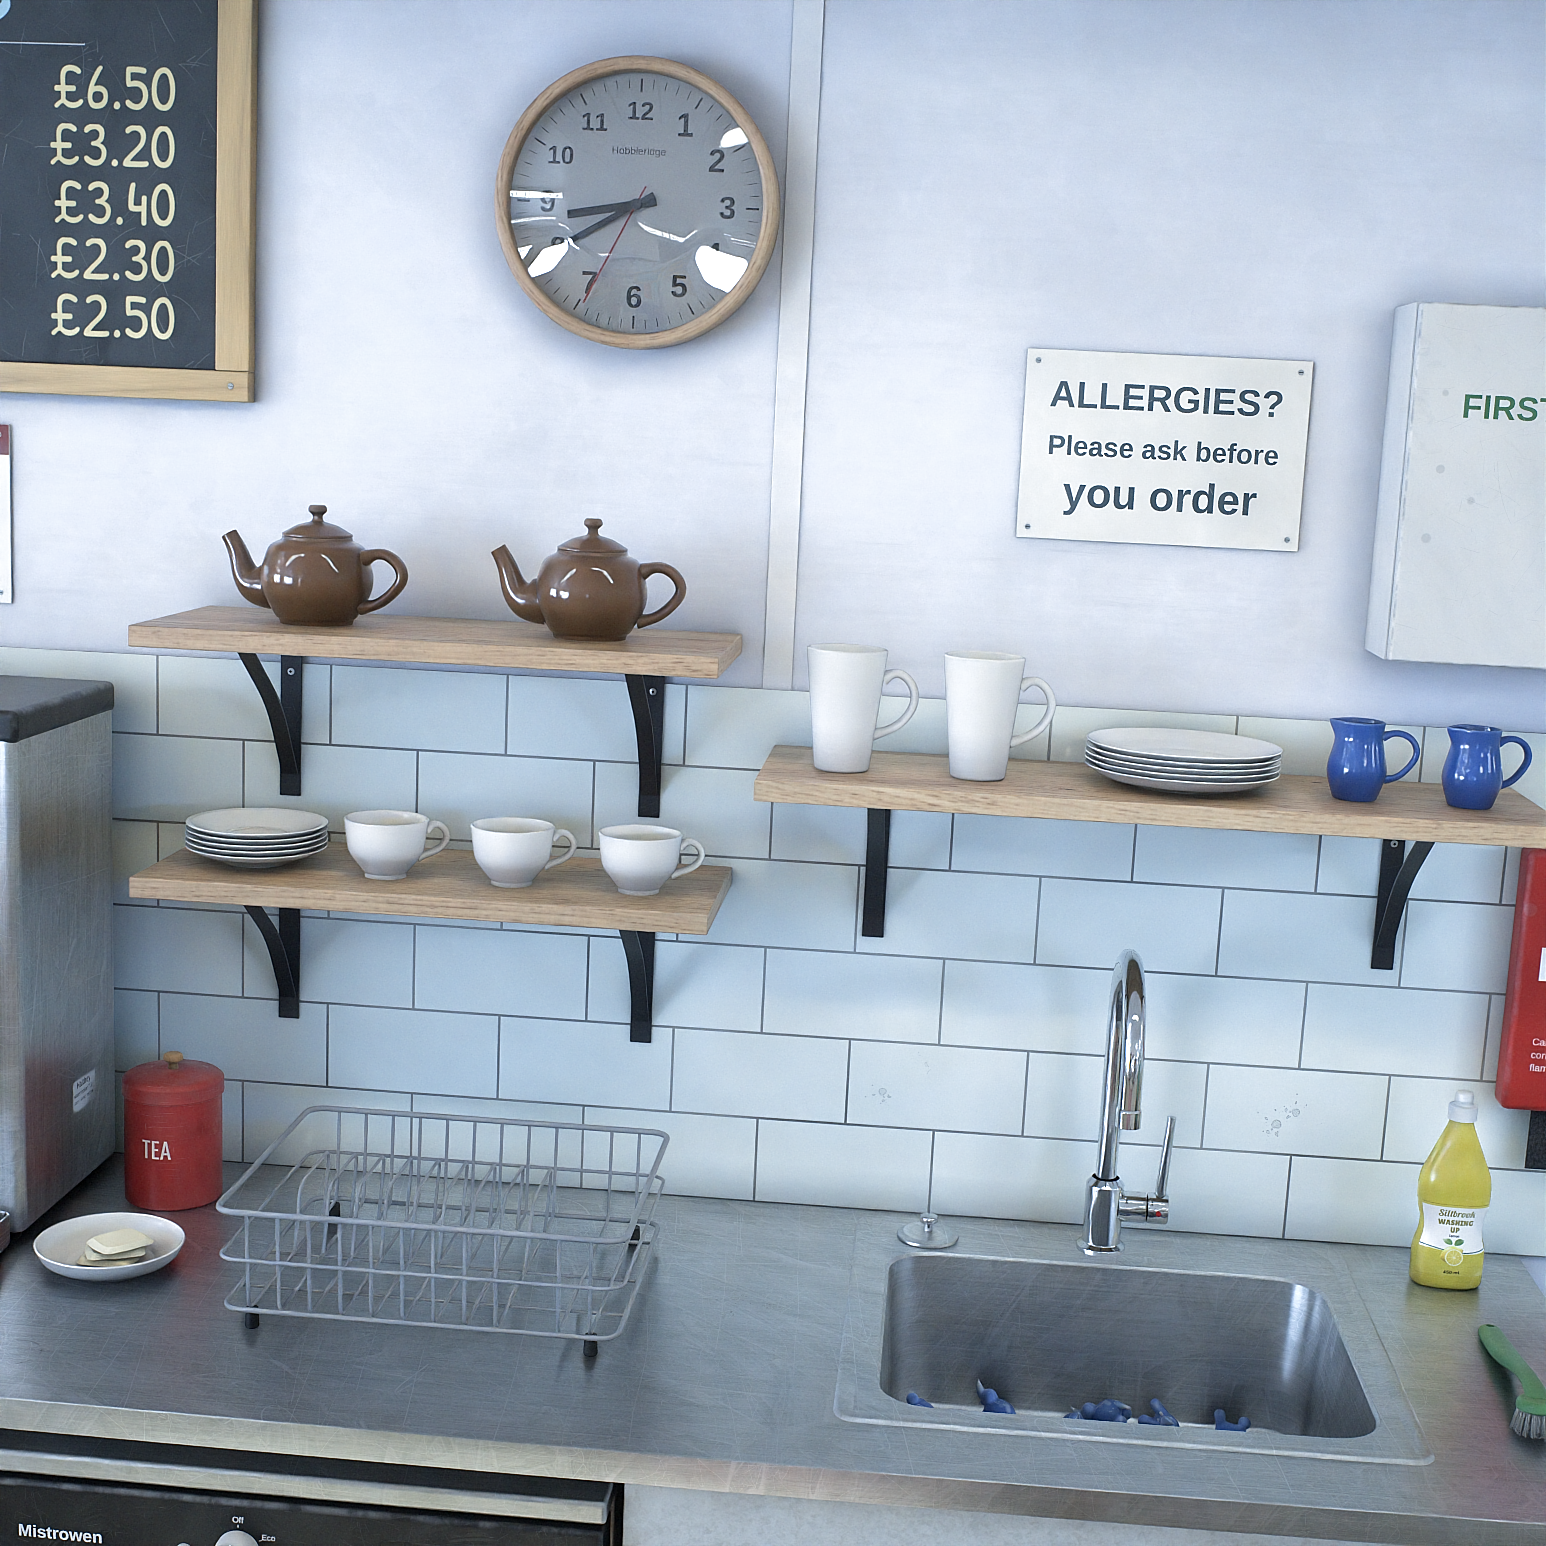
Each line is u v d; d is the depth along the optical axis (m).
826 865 2.383
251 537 2.380
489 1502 1.886
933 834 2.367
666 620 2.358
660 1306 2.154
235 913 2.448
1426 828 2.083
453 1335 2.064
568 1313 2.072
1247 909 2.353
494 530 2.356
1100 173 2.241
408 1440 1.864
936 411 2.296
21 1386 1.912
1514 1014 2.309
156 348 2.339
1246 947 2.360
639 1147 2.309
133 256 2.325
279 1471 1.906
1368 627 2.283
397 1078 2.465
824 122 2.255
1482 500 2.138
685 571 2.347
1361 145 2.215
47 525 2.396
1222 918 2.357
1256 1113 2.390
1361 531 2.281
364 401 2.344
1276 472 2.274
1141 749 2.242
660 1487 1.895
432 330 2.325
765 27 2.244
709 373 2.309
